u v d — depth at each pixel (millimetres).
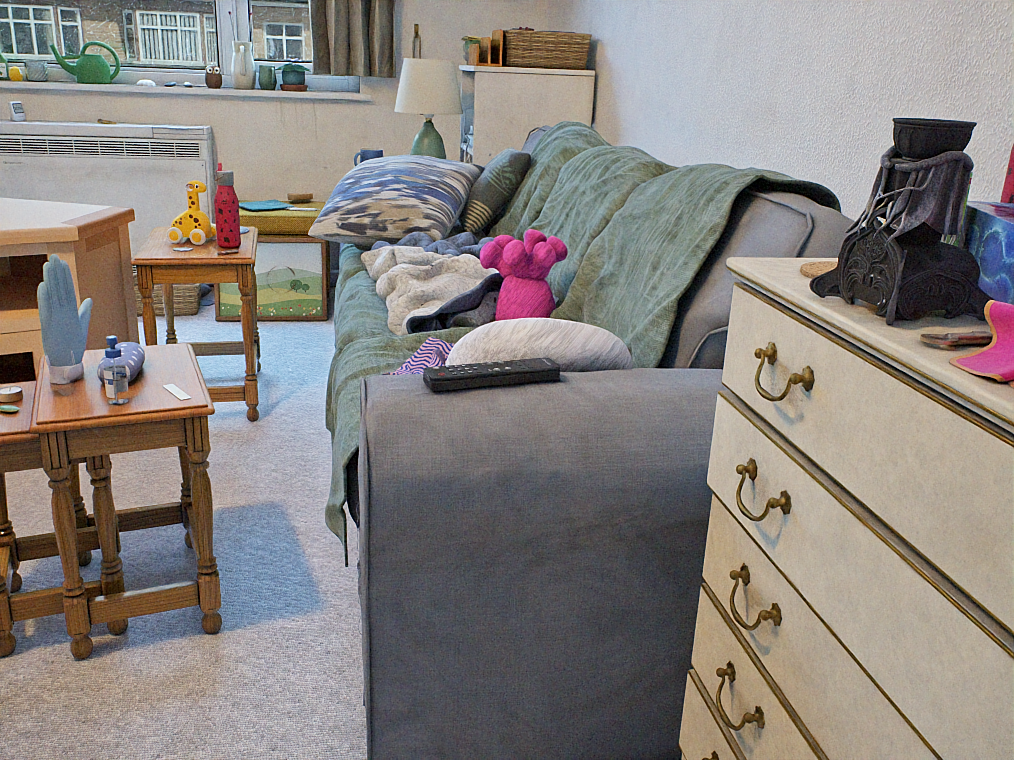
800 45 1771
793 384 826
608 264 1720
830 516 788
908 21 1431
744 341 960
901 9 1449
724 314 1322
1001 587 586
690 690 1142
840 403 774
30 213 2303
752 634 968
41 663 1550
